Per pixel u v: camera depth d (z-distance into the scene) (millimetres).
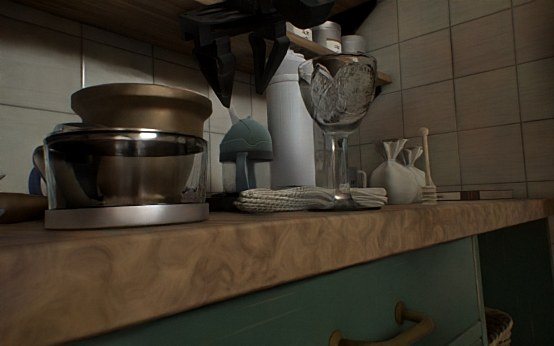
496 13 1114
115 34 852
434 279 476
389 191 659
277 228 253
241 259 229
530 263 994
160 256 191
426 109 1221
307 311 301
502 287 1030
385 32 1319
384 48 1318
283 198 429
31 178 556
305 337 296
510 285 1019
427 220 425
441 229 451
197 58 469
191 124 446
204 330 232
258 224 244
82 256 166
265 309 269
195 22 412
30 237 190
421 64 1238
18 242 162
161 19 789
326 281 321
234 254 225
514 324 1011
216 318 238
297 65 631
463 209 508
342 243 306
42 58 743
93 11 751
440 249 498
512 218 674
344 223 310
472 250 581
